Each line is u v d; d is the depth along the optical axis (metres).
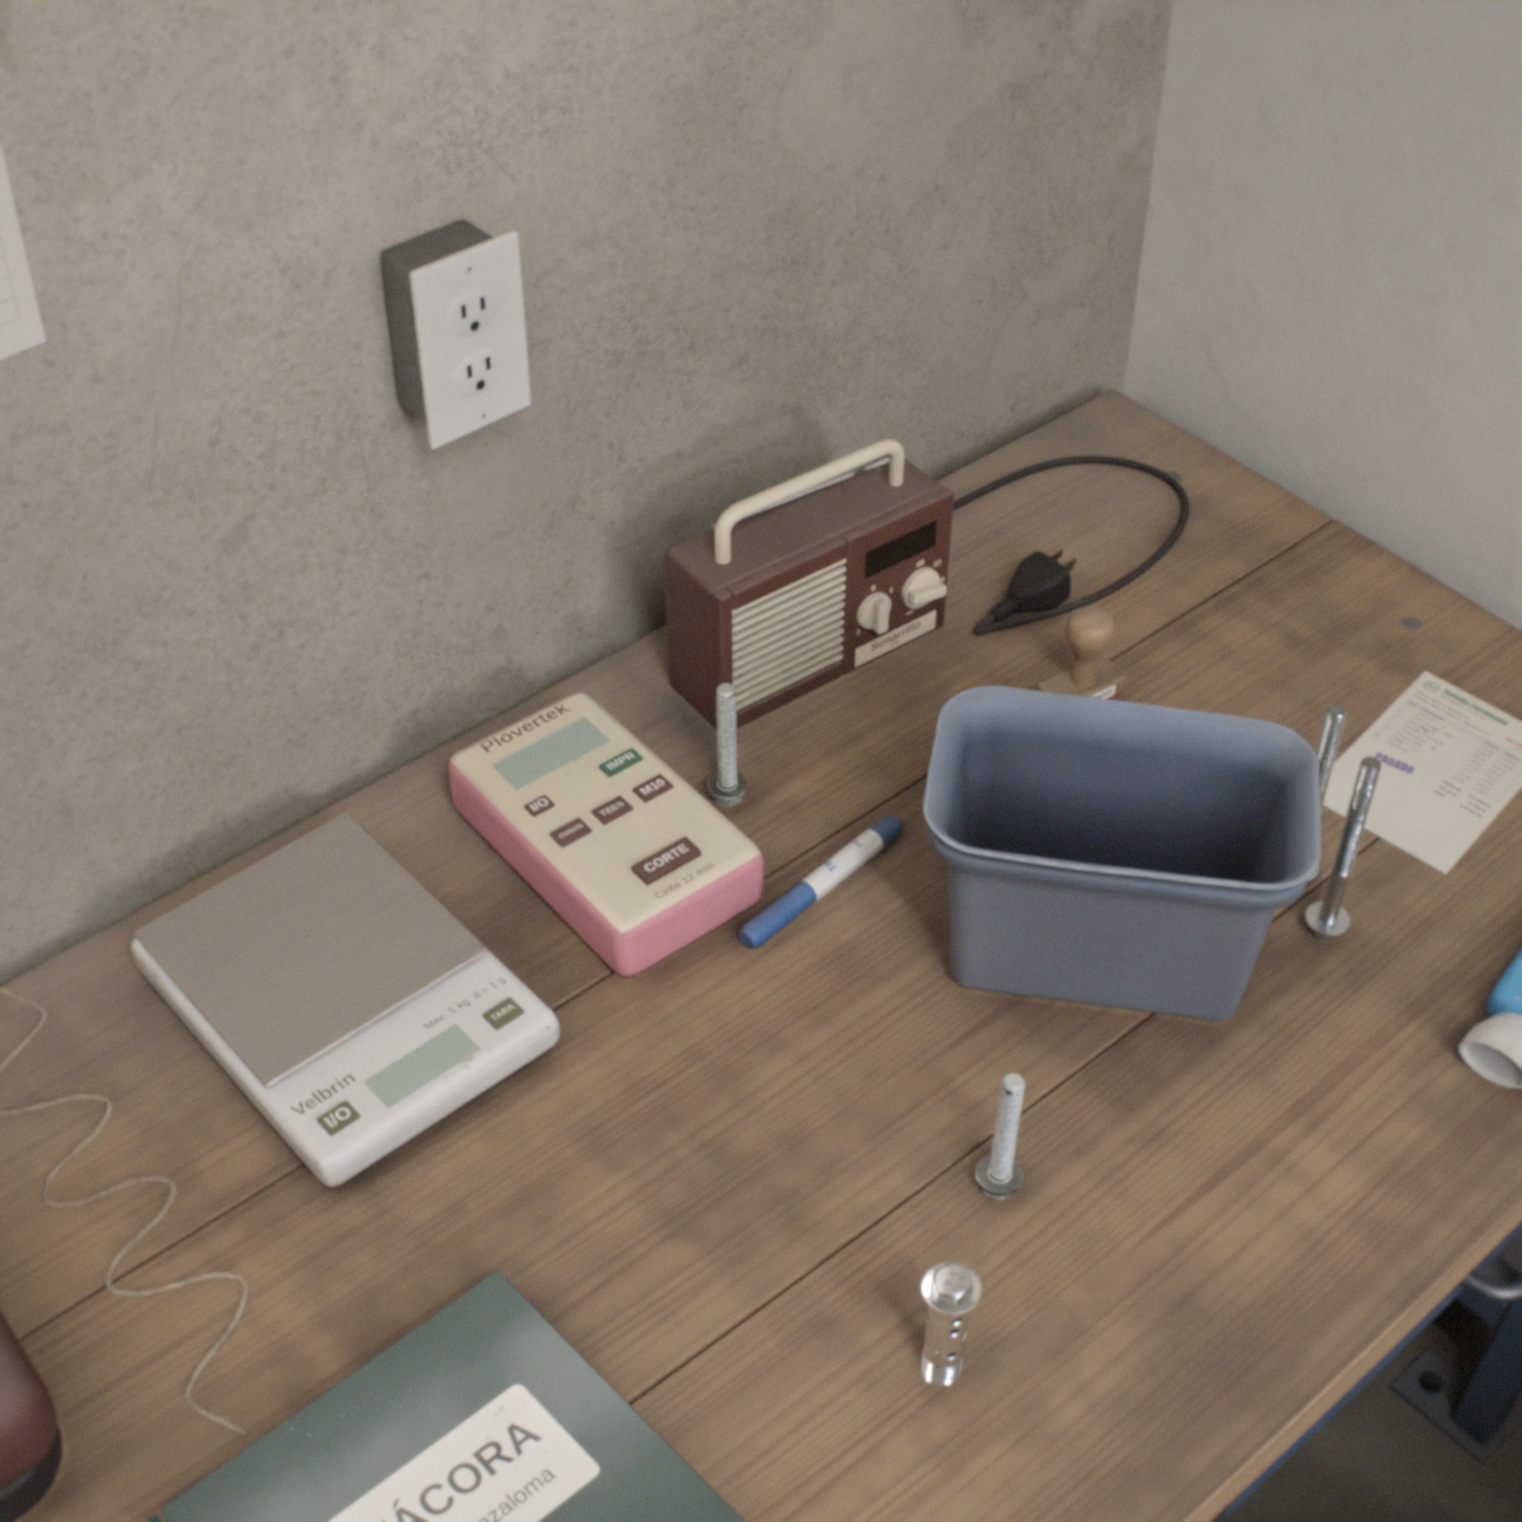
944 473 1.599
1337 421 1.539
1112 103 1.489
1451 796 1.312
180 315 1.059
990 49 1.368
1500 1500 1.739
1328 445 1.558
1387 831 1.289
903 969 1.207
